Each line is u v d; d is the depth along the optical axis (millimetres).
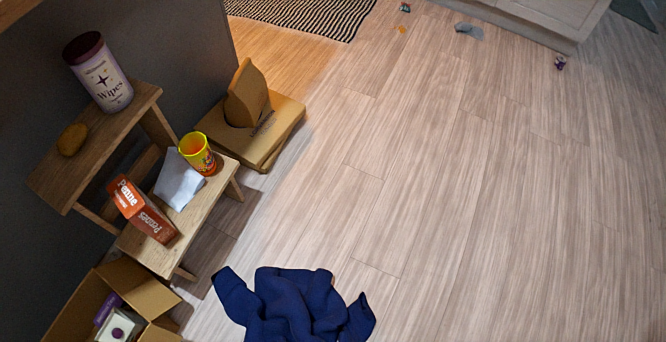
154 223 693
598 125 1351
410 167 1208
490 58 1580
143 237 793
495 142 1277
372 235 1065
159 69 950
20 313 686
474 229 1072
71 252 843
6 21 312
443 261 1013
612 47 1766
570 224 1069
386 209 1116
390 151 1246
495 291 950
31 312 726
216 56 1198
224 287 961
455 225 1081
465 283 970
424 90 1429
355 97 1397
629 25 1996
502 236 1054
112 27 717
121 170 958
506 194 1145
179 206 835
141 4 770
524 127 1326
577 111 1396
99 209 915
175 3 884
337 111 1352
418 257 1022
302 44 1597
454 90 1435
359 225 1085
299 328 819
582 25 1404
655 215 1072
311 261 1017
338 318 868
